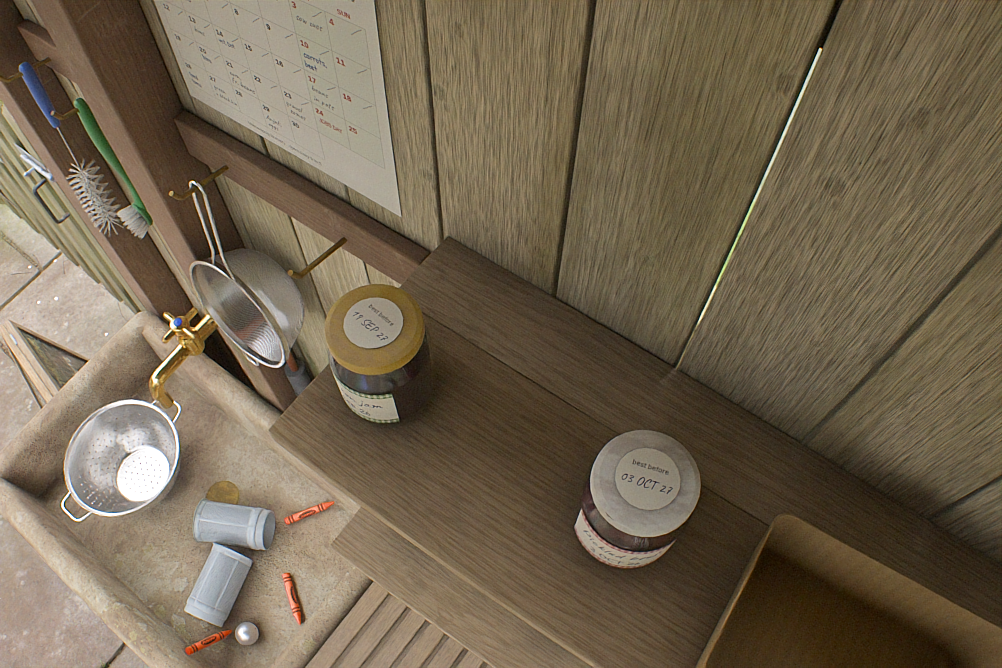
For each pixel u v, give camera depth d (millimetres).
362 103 559
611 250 520
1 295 2457
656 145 417
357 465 533
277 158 731
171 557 1329
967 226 327
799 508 526
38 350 1704
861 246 379
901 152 321
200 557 1332
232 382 1366
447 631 757
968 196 315
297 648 1132
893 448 489
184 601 1289
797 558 491
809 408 516
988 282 342
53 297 2461
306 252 881
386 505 519
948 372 404
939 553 509
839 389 480
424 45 468
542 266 588
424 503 521
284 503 1394
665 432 554
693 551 509
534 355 583
